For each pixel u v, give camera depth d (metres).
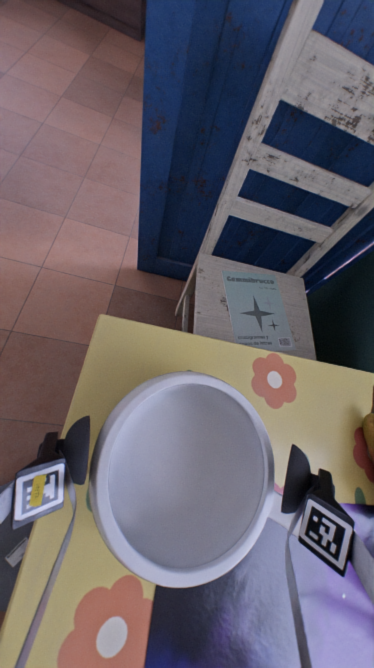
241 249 0.927
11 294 0.893
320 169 0.467
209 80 0.478
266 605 0.168
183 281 1.159
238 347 0.240
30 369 0.823
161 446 0.177
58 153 1.209
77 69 1.507
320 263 0.971
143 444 0.174
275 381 0.239
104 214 1.159
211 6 0.391
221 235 0.870
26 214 1.031
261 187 0.684
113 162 1.305
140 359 0.205
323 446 0.229
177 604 0.153
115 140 1.374
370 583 0.076
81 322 0.936
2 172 1.069
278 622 0.166
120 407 0.139
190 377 0.154
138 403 0.138
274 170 0.469
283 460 0.212
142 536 0.147
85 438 0.120
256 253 0.945
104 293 1.010
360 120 0.393
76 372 0.865
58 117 1.301
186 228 0.852
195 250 0.950
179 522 0.162
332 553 0.090
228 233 0.853
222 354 0.232
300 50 0.318
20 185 1.074
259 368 0.239
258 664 0.155
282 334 0.639
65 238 1.047
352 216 0.551
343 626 0.178
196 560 0.138
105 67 1.608
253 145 0.423
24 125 1.207
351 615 0.182
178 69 0.456
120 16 1.737
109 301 1.003
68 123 1.308
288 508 0.116
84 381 0.185
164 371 0.208
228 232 0.848
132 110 1.526
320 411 0.243
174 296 1.112
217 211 0.547
